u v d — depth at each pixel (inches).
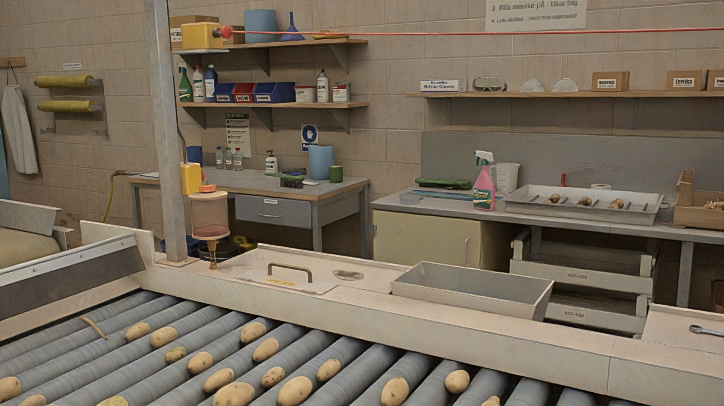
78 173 203.06
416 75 134.56
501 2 122.07
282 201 130.28
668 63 109.33
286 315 54.76
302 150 154.12
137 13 174.74
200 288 59.85
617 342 42.60
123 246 61.61
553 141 121.31
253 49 148.49
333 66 144.94
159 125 60.07
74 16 188.89
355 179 143.59
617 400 41.25
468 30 126.70
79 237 209.65
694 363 39.33
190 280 60.37
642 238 117.21
